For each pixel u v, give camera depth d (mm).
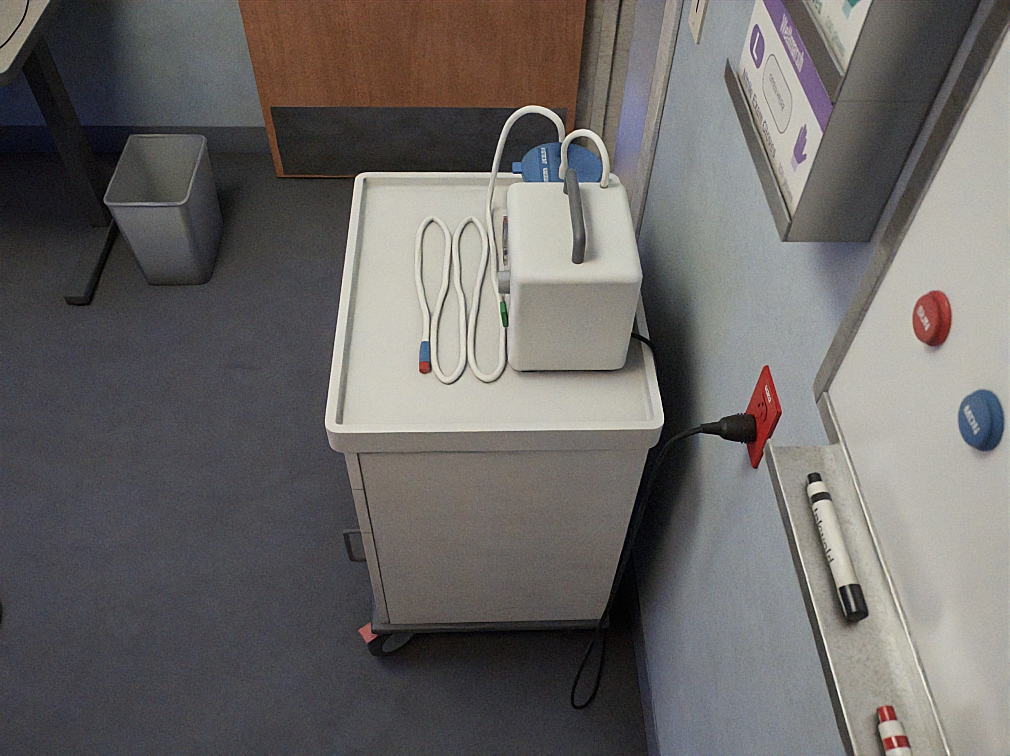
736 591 1121
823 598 684
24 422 2137
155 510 1991
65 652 1773
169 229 2282
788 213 742
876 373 700
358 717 1708
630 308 1138
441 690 1747
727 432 1016
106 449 2094
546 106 2601
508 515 1346
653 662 1643
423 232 1432
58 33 2522
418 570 1477
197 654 1779
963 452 577
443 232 1434
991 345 545
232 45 2571
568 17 2386
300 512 1999
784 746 953
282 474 2064
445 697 1739
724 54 1150
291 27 2378
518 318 1145
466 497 1300
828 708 834
